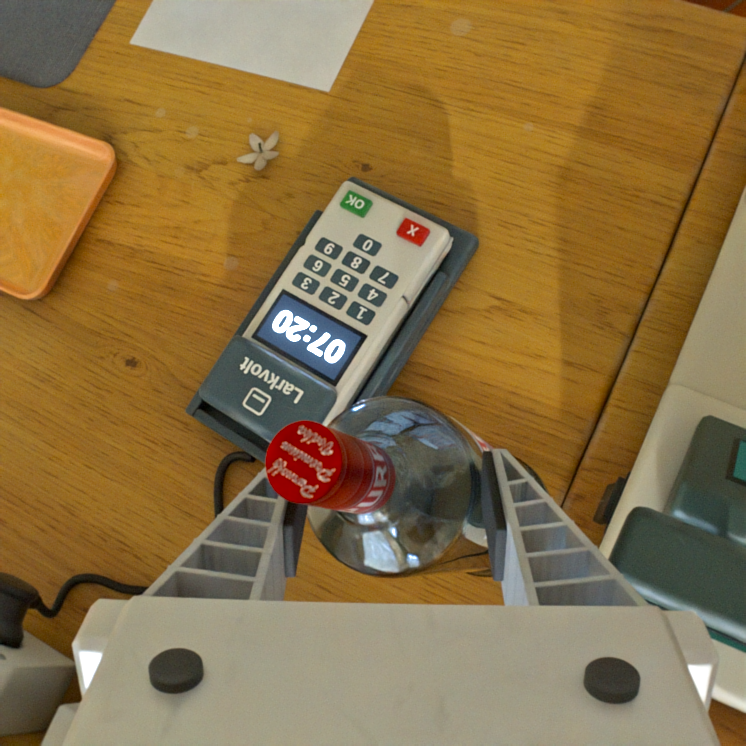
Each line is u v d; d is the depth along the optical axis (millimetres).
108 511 586
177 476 582
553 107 596
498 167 592
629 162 573
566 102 595
